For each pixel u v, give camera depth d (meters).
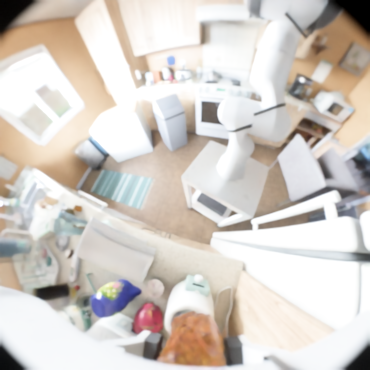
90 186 1.651
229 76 1.132
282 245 0.173
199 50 0.928
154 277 0.284
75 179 1.548
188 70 1.067
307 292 0.077
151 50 0.856
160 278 0.282
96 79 1.223
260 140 1.525
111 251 0.240
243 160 0.408
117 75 1.050
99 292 0.182
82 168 1.649
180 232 1.185
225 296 0.238
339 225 0.070
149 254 0.300
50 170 1.074
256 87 0.210
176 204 1.340
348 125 0.602
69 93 0.984
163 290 0.251
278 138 0.246
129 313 0.226
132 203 1.403
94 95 1.351
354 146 0.570
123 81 1.143
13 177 0.582
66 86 0.864
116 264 0.236
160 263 0.304
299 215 1.061
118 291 0.210
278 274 0.149
